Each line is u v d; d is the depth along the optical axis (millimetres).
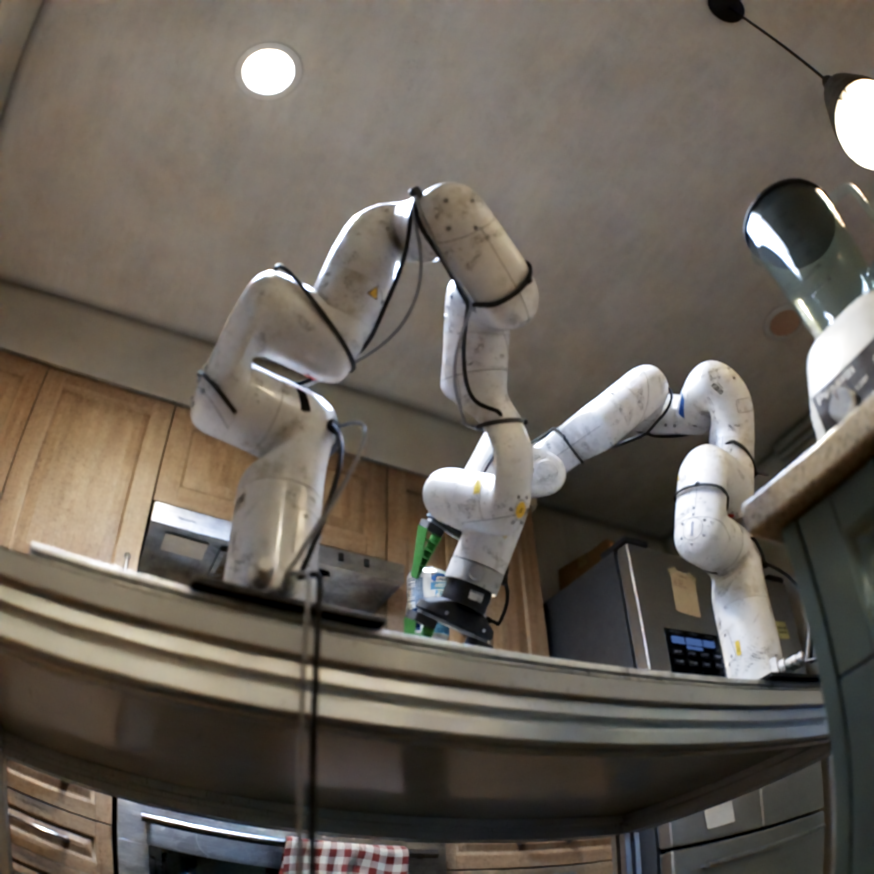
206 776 988
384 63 1684
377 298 824
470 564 933
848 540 496
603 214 2083
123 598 527
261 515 696
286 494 717
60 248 2059
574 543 3254
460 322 876
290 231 2103
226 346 755
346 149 1892
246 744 813
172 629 541
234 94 1720
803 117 1739
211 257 2158
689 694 754
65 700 724
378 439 2562
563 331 2463
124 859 1077
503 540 945
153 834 1154
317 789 1027
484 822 1290
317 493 751
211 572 2023
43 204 1910
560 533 3248
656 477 3155
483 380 878
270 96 1733
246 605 592
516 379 2644
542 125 1845
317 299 792
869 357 546
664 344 2517
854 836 358
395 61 1680
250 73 1670
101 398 2102
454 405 2745
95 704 722
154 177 1903
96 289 2213
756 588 1009
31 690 712
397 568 2112
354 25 1585
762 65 1615
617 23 1572
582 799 1191
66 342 2131
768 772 1126
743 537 1058
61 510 1820
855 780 393
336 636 603
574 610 2390
